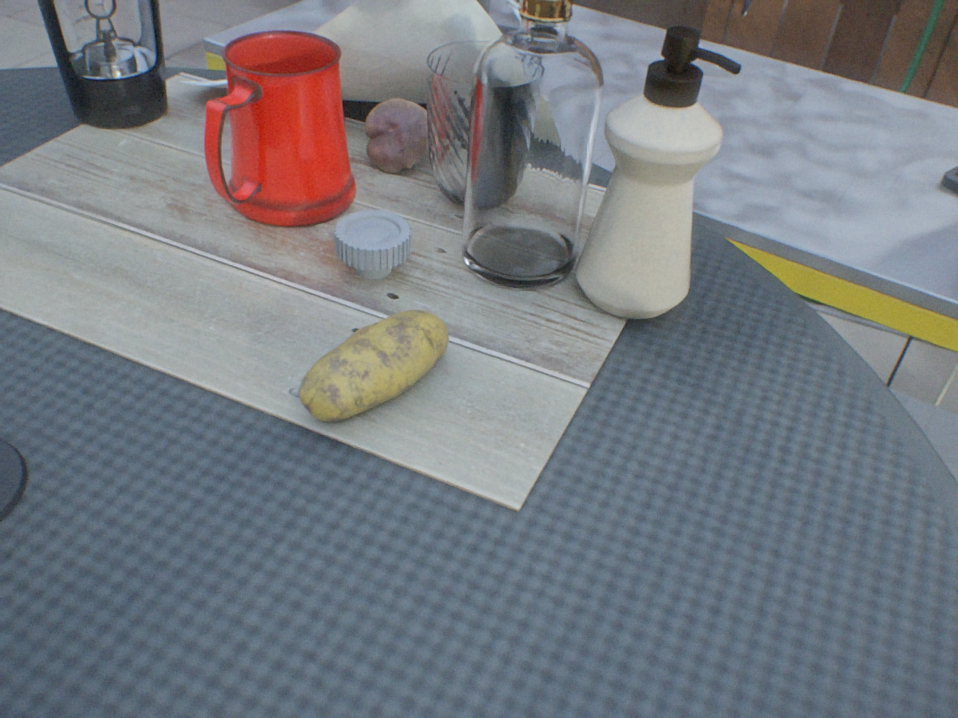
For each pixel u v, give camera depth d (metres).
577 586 0.427
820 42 2.626
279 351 0.540
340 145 0.638
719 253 0.657
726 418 0.522
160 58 0.737
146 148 0.719
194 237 0.627
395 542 0.440
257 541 0.436
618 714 0.379
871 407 0.537
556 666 0.394
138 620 0.399
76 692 0.371
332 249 0.626
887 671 0.402
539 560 0.437
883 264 0.769
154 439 0.483
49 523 0.436
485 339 0.560
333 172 0.639
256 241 0.628
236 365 0.528
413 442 0.489
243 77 0.586
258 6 2.977
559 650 0.400
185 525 0.440
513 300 0.593
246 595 0.412
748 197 0.844
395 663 0.390
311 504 0.455
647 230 0.543
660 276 0.560
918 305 0.753
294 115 0.598
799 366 0.563
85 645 0.388
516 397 0.521
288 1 3.029
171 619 0.400
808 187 0.866
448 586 0.422
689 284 0.624
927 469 0.500
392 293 0.591
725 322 0.593
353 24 0.688
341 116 0.632
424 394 0.519
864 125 0.980
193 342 0.541
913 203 0.854
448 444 0.489
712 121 0.521
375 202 0.677
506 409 0.513
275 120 0.598
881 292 0.765
